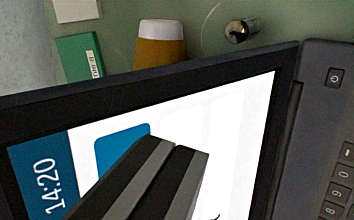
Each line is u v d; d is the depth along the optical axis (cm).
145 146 5.5
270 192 27.1
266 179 25.4
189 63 14.3
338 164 22.5
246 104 18.7
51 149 11.1
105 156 12.9
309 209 25.8
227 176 20.7
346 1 19.6
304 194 25.5
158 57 25.5
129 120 13.0
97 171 12.9
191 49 28.9
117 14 33.5
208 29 26.9
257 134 21.2
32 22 45.4
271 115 21.5
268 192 27.7
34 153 10.7
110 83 11.8
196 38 28.1
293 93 22.2
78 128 11.5
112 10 33.8
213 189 20.1
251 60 17.3
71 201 12.6
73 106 11.1
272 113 21.5
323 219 25.1
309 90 21.9
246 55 16.9
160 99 13.8
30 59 47.1
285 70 20.4
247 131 20.1
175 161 5.2
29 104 10.0
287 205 27.1
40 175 11.2
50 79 51.5
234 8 24.6
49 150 11.1
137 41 26.5
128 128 13.1
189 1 27.0
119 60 36.3
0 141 9.8
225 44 26.4
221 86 16.3
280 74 20.1
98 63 37.9
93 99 11.5
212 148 18.1
